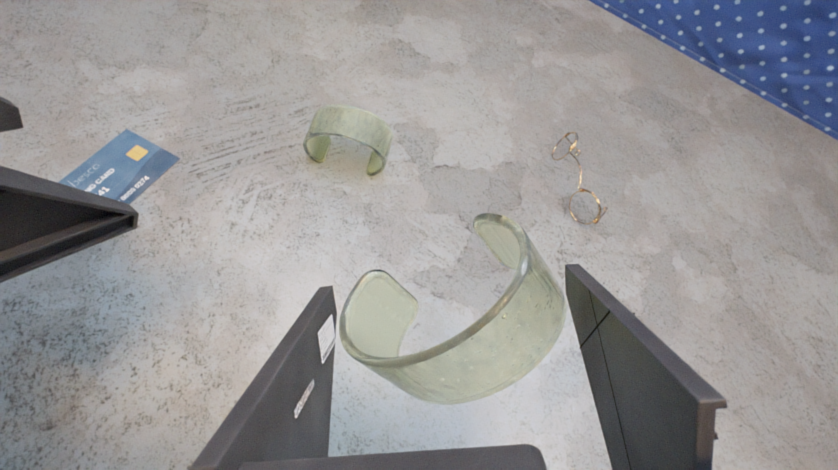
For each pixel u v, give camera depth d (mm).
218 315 297
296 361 105
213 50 414
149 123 361
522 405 304
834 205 468
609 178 426
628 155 447
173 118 368
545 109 458
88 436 251
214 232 325
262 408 84
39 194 125
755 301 386
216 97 387
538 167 416
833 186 483
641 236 398
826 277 415
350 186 367
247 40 428
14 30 383
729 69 540
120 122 357
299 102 402
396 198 370
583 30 543
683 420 75
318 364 121
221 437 73
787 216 446
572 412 308
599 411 119
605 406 114
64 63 375
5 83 355
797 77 507
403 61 455
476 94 450
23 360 263
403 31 478
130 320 285
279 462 74
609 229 395
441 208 373
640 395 91
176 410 265
